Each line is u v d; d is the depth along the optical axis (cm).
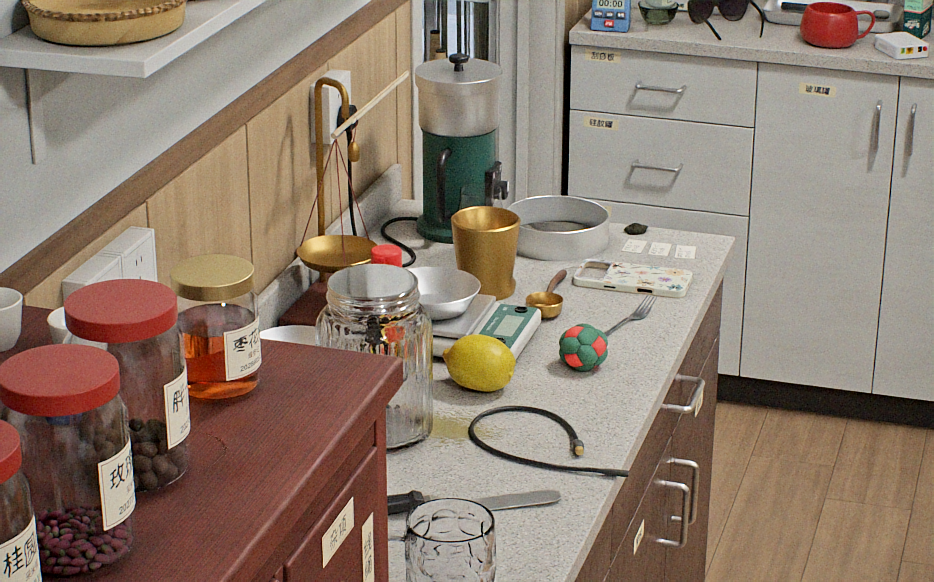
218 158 249.1
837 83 399.3
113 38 189.1
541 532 220.4
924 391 419.7
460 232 276.7
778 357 427.0
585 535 219.8
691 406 269.7
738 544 382.5
